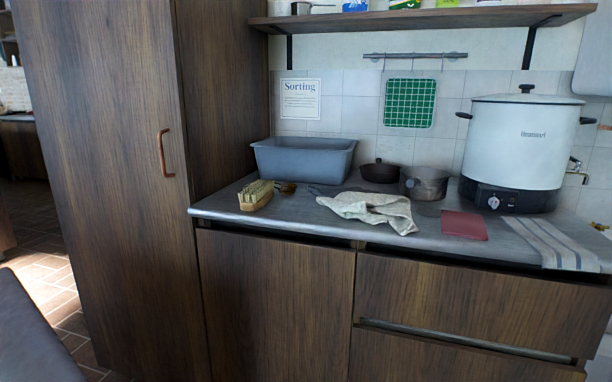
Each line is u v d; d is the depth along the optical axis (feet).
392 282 2.498
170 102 2.605
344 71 3.963
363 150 4.186
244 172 3.833
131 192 3.028
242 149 3.726
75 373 1.770
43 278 6.590
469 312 2.385
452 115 3.753
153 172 2.875
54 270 6.899
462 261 2.464
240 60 3.471
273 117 4.416
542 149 2.541
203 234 2.917
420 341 2.582
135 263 3.309
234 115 3.466
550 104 2.417
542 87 3.408
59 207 3.416
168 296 3.308
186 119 2.686
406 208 2.534
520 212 2.723
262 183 3.027
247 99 3.723
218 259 2.953
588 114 3.355
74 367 1.817
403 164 4.089
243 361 3.268
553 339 2.257
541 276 2.199
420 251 2.541
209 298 3.139
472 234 2.270
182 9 2.490
